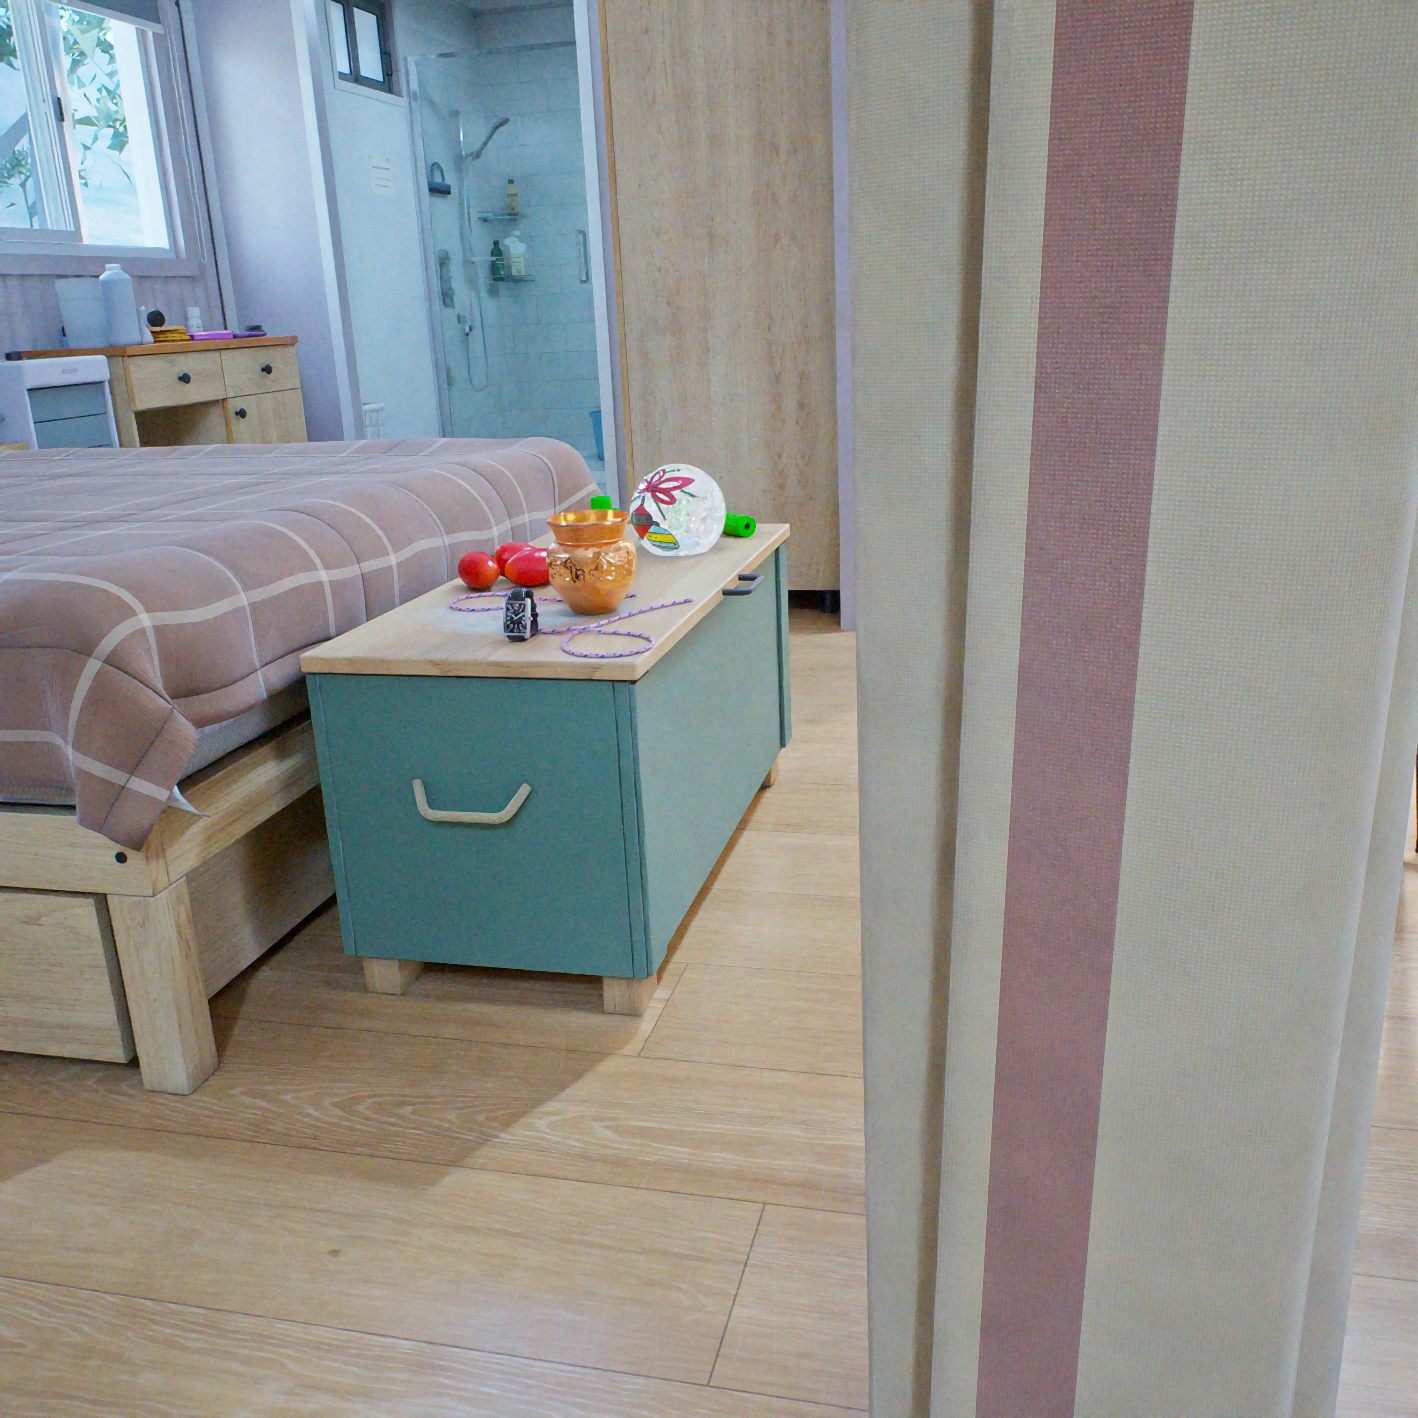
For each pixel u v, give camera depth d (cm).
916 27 39.7
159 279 449.5
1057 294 35.6
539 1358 109.6
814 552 355.4
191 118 462.8
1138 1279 43.1
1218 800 37.5
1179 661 36.9
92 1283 120.7
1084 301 35.3
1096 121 34.0
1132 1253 42.9
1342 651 35.3
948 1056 43.6
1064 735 38.9
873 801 48.4
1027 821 40.2
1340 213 32.2
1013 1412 46.7
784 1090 145.1
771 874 199.6
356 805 160.3
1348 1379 103.8
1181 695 37.1
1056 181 34.8
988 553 38.4
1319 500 34.3
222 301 485.4
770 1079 147.2
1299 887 37.6
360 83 580.3
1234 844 37.7
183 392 400.5
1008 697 39.3
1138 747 38.1
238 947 170.1
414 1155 136.9
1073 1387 45.4
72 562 138.5
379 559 177.8
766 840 212.2
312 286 472.4
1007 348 36.5
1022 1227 44.3
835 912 186.3
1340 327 33.0
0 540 170.6
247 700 148.2
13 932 148.1
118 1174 136.0
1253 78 32.1
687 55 326.2
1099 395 35.8
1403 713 44.5
